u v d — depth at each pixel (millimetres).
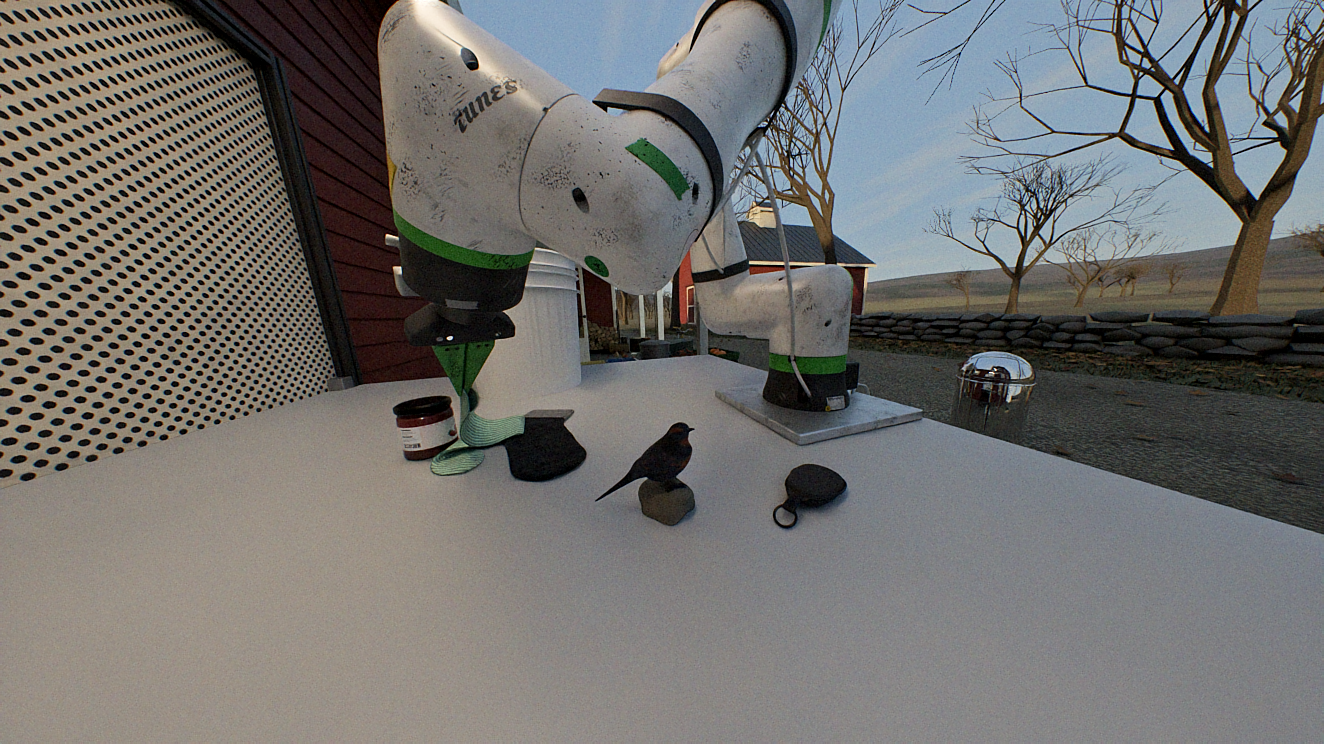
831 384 476
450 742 128
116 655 168
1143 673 143
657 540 238
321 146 960
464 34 161
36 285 394
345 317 860
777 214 324
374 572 217
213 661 163
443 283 233
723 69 222
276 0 848
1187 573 194
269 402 669
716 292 574
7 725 139
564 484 323
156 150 523
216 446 464
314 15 979
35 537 269
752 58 241
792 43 259
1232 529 228
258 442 474
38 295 395
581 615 181
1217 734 122
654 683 146
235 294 622
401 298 1317
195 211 569
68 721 140
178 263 538
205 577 218
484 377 668
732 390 622
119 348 460
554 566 217
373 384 898
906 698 137
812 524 250
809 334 465
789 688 142
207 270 579
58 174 420
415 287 239
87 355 430
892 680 144
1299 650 150
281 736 132
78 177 437
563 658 158
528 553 230
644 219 176
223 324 597
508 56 167
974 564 206
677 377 841
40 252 400
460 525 264
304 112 906
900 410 468
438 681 150
